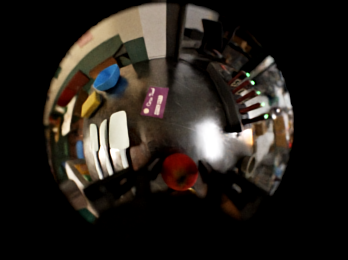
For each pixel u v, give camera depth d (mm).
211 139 176
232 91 149
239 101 134
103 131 125
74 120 919
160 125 144
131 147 135
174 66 175
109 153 130
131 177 55
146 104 149
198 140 141
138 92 156
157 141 139
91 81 694
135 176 56
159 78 164
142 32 72
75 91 538
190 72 213
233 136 178
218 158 167
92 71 494
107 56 469
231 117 163
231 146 173
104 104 150
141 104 151
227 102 167
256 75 477
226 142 175
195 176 79
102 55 399
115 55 196
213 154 169
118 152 132
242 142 175
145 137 140
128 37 74
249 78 710
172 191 109
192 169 80
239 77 105
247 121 117
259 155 1017
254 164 121
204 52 254
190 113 150
